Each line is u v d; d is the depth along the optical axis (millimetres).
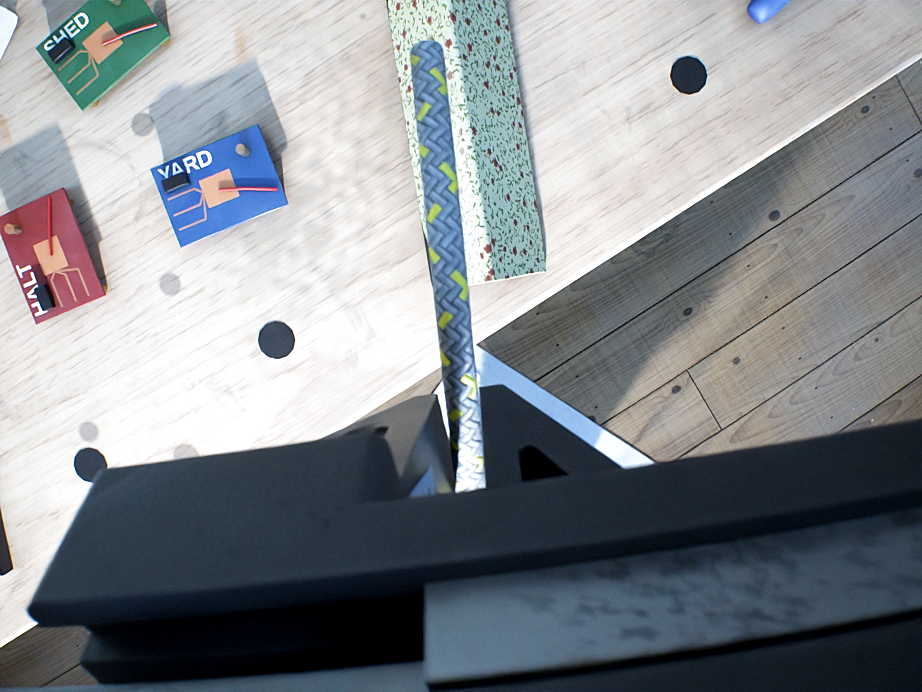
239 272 306
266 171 292
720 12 297
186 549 53
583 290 1211
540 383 1228
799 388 1240
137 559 53
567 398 1232
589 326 1218
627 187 305
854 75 301
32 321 306
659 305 1217
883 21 299
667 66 300
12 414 311
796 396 1242
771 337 1228
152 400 311
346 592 50
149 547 54
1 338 307
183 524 56
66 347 308
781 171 1195
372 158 301
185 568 51
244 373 311
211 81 296
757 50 299
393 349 311
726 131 303
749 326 1225
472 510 52
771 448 51
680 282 1213
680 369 1231
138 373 310
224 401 312
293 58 296
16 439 312
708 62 300
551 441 92
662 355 1227
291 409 313
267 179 292
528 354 1222
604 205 306
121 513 58
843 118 1186
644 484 51
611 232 307
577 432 1227
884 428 51
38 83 294
